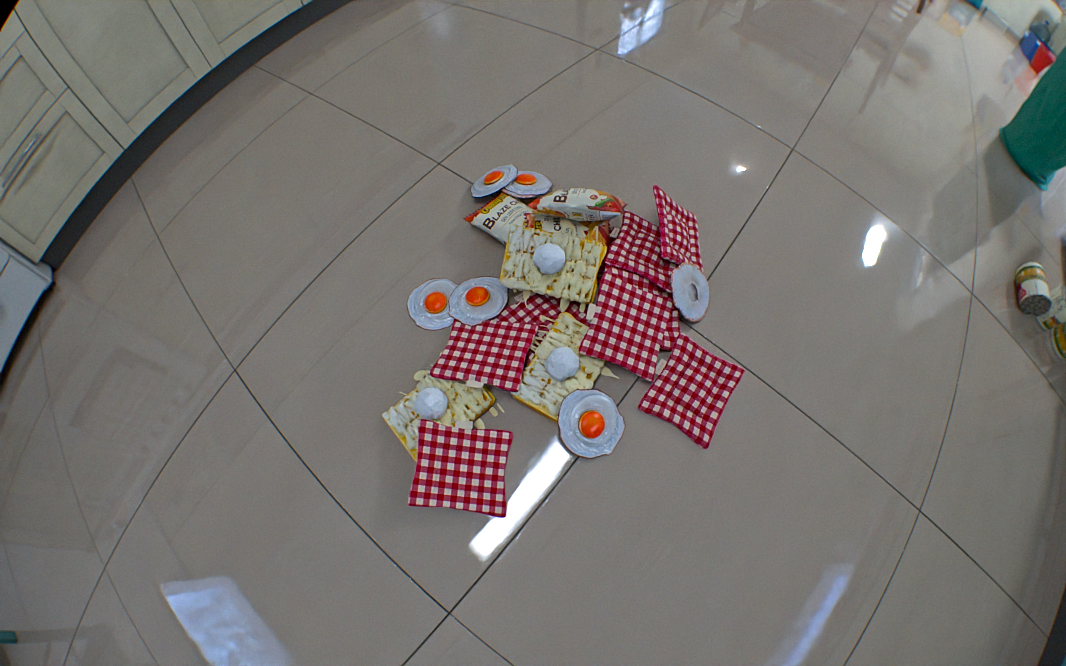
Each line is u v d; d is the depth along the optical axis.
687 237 0.696
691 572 0.550
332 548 0.562
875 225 0.775
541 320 0.677
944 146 0.913
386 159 0.837
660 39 1.013
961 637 0.456
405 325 0.693
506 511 0.587
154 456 0.602
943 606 0.487
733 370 0.625
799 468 0.598
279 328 0.695
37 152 0.525
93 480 0.573
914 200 0.811
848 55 1.064
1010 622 0.442
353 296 0.715
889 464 0.592
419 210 0.781
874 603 0.508
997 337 0.675
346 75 0.980
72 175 0.680
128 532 0.542
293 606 0.525
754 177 0.811
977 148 0.935
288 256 0.752
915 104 0.986
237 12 0.851
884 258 0.743
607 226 0.698
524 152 0.831
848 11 1.238
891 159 0.862
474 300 0.675
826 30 1.125
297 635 0.507
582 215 0.624
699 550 0.561
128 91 0.710
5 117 0.357
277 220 0.788
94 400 0.640
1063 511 0.507
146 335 0.697
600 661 0.506
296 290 0.723
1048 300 0.609
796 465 0.600
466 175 0.810
